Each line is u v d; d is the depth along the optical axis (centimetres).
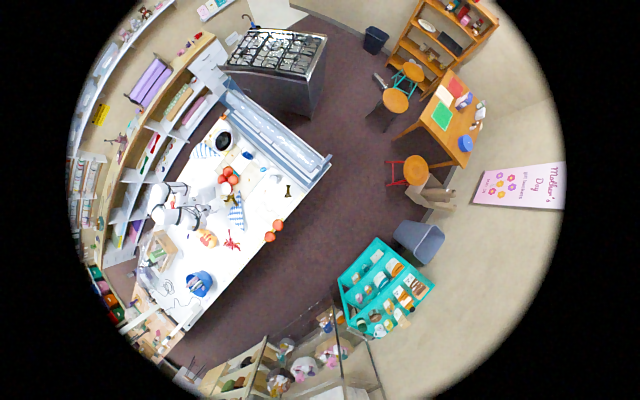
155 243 83.5
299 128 194.3
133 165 139.5
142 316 65.1
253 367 110.1
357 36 206.0
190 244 96.9
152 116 133.0
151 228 185.5
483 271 67.7
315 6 188.6
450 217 140.2
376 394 46.2
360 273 169.0
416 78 150.5
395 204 187.2
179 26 86.5
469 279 74.5
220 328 173.1
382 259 135.3
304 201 188.2
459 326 53.4
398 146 192.2
